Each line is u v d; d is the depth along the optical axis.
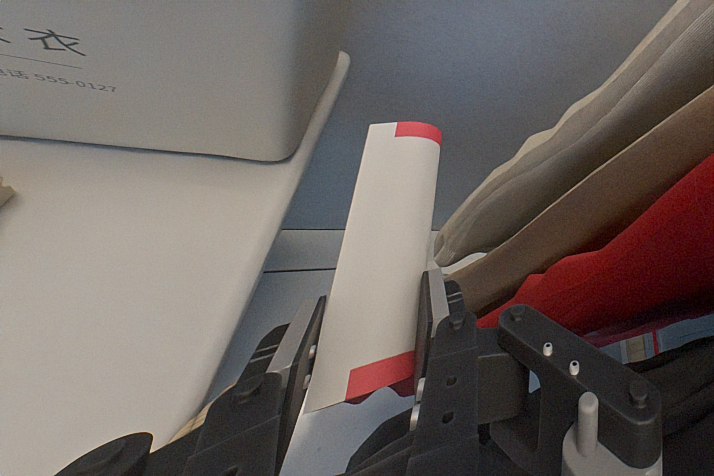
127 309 0.219
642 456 0.070
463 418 0.065
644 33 0.524
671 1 0.486
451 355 0.080
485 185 0.300
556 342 0.093
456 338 0.093
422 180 0.143
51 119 0.221
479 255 0.981
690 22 0.173
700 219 0.114
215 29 0.199
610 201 0.208
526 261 0.277
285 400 0.082
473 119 0.600
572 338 0.095
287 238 0.758
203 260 0.249
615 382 0.081
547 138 0.251
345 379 0.103
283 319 0.693
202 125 0.252
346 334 0.108
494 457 0.065
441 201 0.819
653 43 0.186
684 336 1.043
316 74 0.303
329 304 0.110
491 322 0.248
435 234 0.940
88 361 0.203
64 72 0.200
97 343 0.207
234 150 0.276
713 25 0.172
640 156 0.180
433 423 0.064
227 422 0.068
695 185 0.119
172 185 0.258
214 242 0.256
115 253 0.227
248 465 0.056
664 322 0.504
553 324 0.100
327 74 0.342
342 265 0.117
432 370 0.076
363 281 0.116
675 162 0.182
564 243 0.247
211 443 0.064
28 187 0.220
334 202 0.719
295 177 0.307
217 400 0.072
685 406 0.113
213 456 0.057
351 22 0.407
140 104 0.227
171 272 0.237
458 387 0.072
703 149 0.176
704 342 0.415
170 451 0.067
